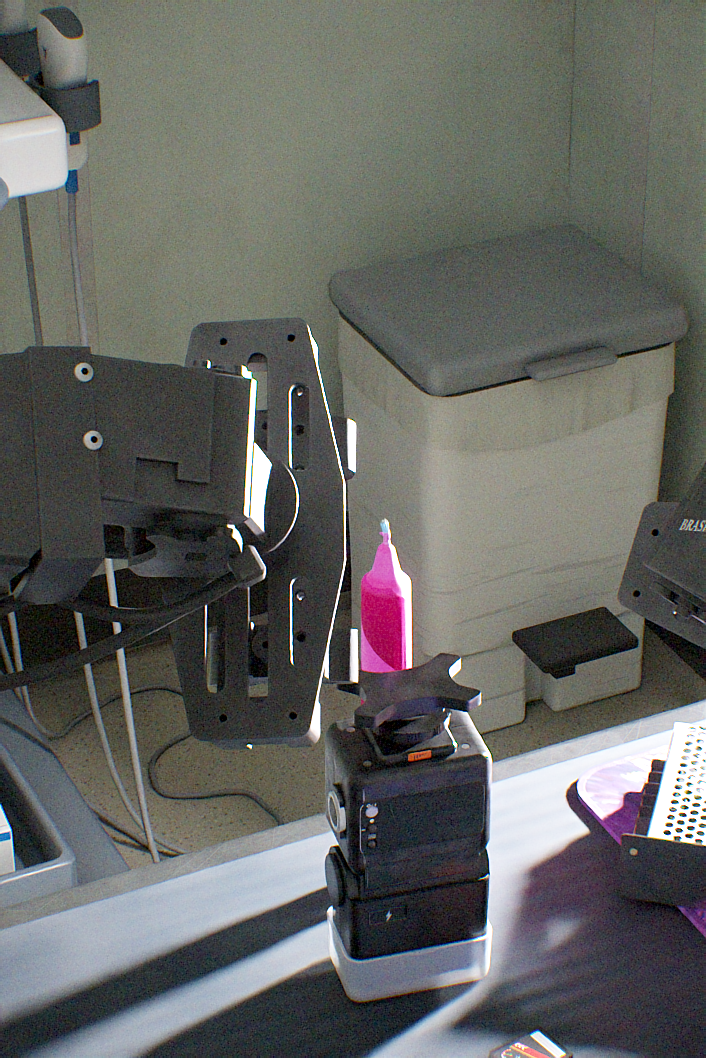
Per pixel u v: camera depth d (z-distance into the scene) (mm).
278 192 2728
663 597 906
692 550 862
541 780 1329
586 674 2789
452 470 2565
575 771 1336
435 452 2556
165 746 2745
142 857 2597
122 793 2549
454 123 2783
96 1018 1180
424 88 2747
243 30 2622
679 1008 1183
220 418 815
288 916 1240
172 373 809
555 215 2897
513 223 2877
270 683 913
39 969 1209
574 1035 1169
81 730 2781
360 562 2792
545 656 2634
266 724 910
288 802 2671
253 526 867
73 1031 1173
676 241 2703
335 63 2686
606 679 2806
